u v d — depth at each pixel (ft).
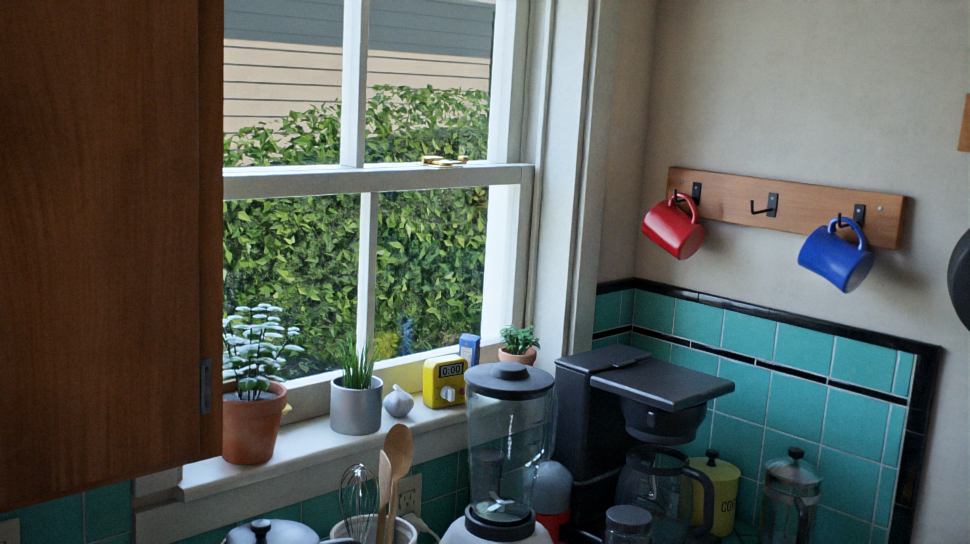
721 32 5.929
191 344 3.119
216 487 4.387
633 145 6.309
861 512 5.586
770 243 5.845
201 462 4.571
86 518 4.041
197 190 3.035
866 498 5.556
